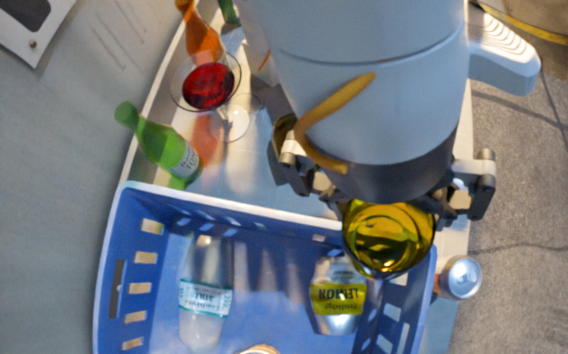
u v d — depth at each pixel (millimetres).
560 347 1104
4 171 220
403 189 135
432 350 444
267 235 507
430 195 201
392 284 436
